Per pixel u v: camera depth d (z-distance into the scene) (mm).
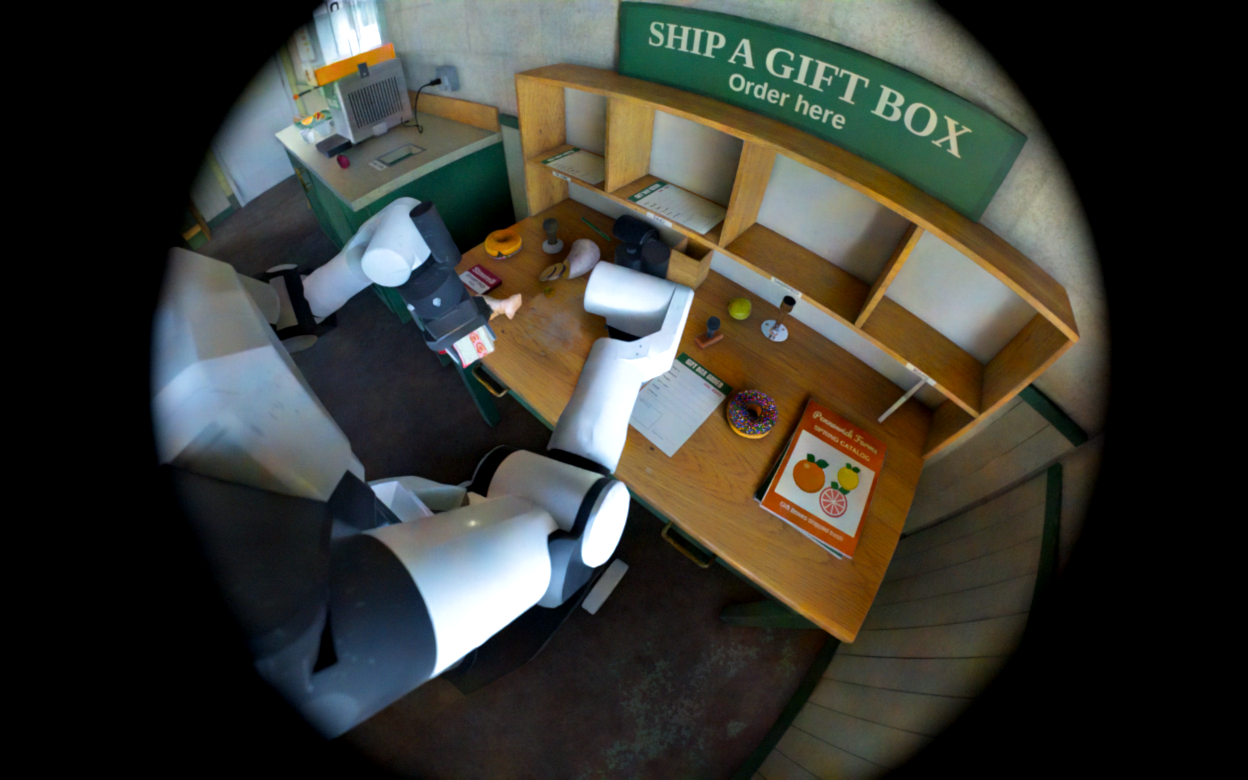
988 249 448
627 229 1017
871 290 702
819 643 1106
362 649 108
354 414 1525
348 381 1622
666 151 872
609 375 385
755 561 607
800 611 566
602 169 953
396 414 1545
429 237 434
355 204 947
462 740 856
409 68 1275
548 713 952
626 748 896
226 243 2349
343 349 1730
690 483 688
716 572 1266
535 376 803
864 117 520
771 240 808
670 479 691
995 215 477
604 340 406
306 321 459
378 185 988
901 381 832
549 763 846
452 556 182
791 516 642
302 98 2620
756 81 600
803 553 615
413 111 1438
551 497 297
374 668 109
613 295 432
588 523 282
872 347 839
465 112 1233
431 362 1717
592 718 953
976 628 542
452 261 477
